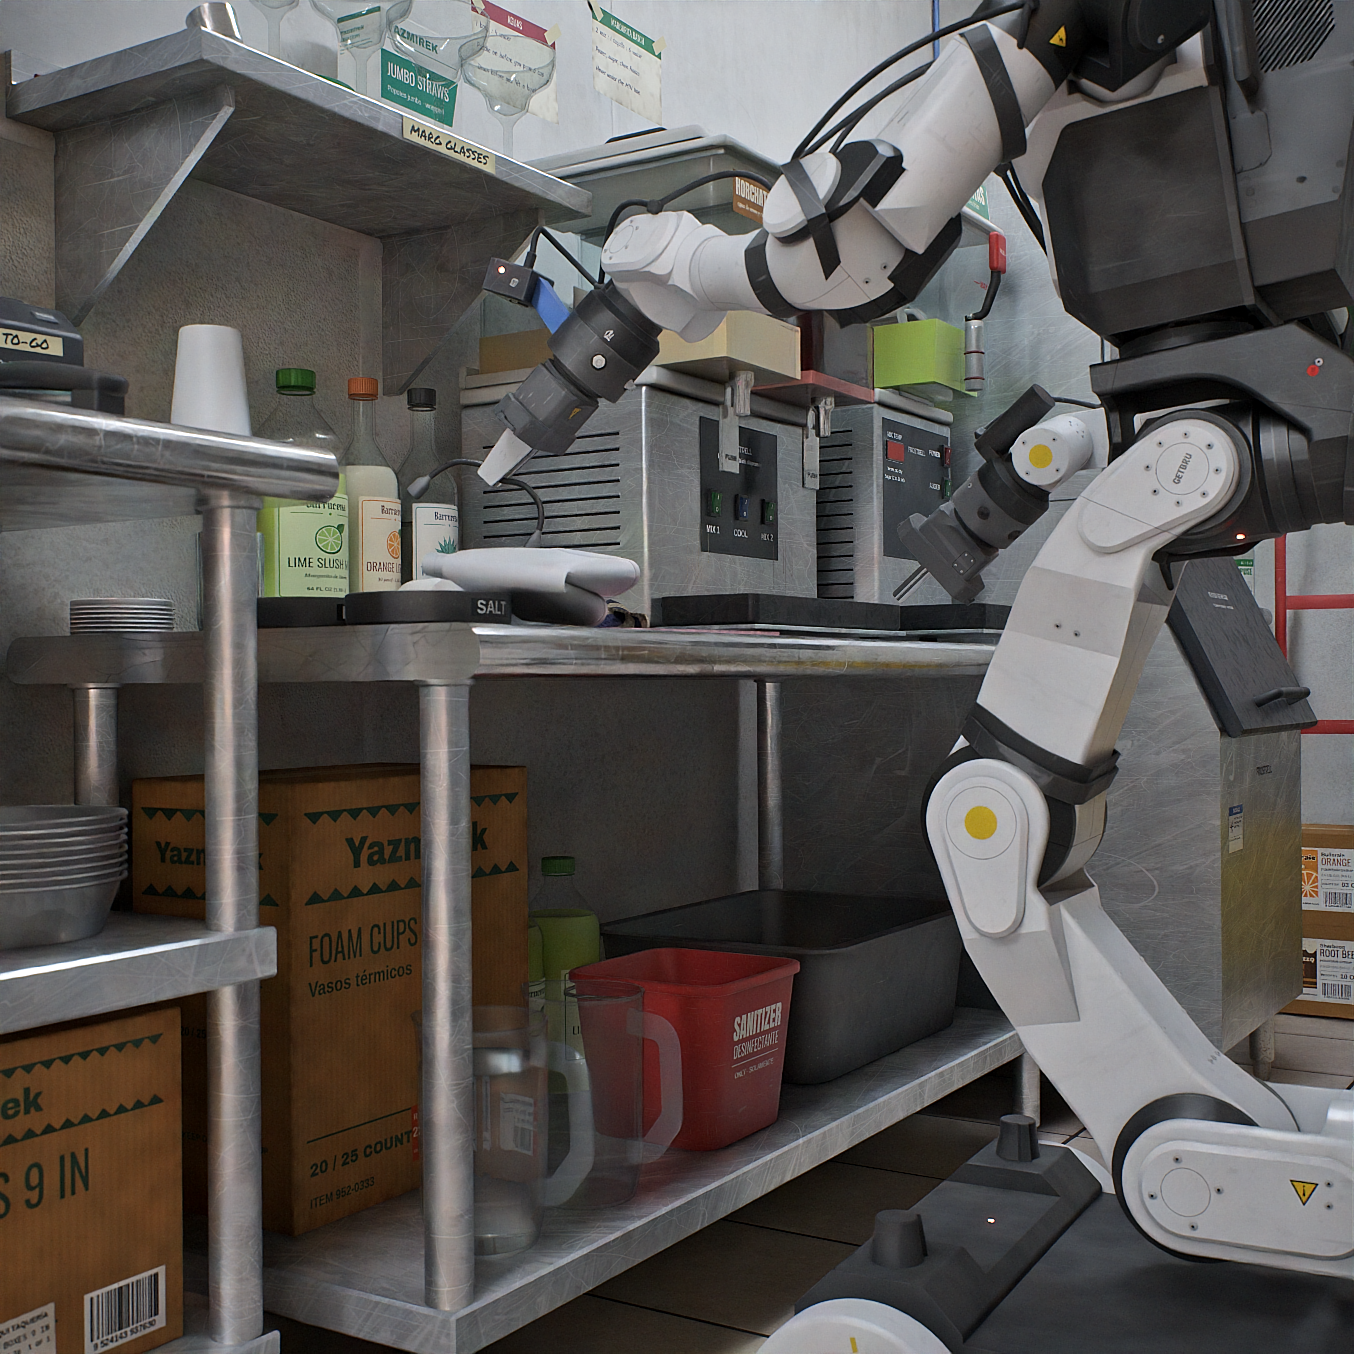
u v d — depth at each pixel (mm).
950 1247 1448
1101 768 1497
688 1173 1714
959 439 2669
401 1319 1360
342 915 1580
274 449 1244
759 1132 1868
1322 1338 1349
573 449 2021
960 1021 2467
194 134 1550
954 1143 2530
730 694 2787
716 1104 1788
